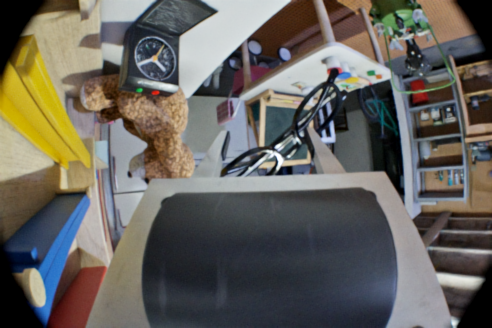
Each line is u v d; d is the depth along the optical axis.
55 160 0.232
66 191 0.241
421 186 2.411
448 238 1.520
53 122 0.134
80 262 0.294
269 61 1.981
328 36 0.834
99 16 0.151
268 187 0.082
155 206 0.077
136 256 0.059
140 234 0.067
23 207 0.128
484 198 1.575
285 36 1.529
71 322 0.114
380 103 2.605
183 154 0.314
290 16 1.265
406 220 0.062
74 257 0.266
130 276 0.053
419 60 0.688
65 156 0.271
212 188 0.084
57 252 0.108
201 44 0.273
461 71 1.474
